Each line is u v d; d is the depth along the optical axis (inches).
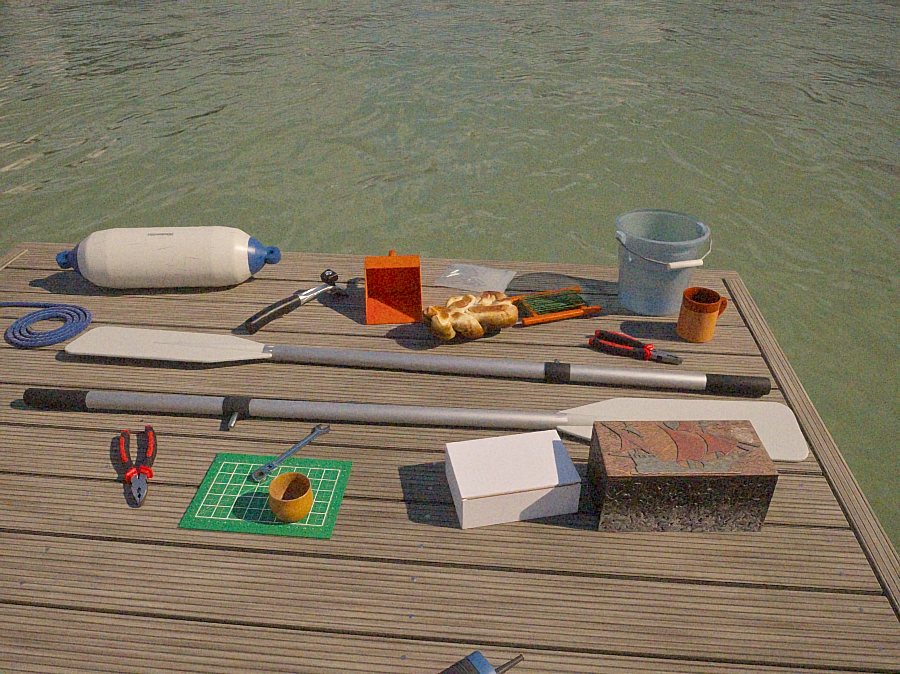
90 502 44.84
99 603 38.35
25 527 42.96
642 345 59.88
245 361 59.11
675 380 54.84
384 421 51.44
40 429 51.03
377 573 40.30
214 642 36.41
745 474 40.71
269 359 58.57
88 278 67.45
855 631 37.09
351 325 63.82
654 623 37.56
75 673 34.80
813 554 41.57
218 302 67.33
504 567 40.84
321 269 73.45
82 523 43.31
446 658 35.77
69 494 45.42
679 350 60.69
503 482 42.94
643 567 40.76
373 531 43.00
